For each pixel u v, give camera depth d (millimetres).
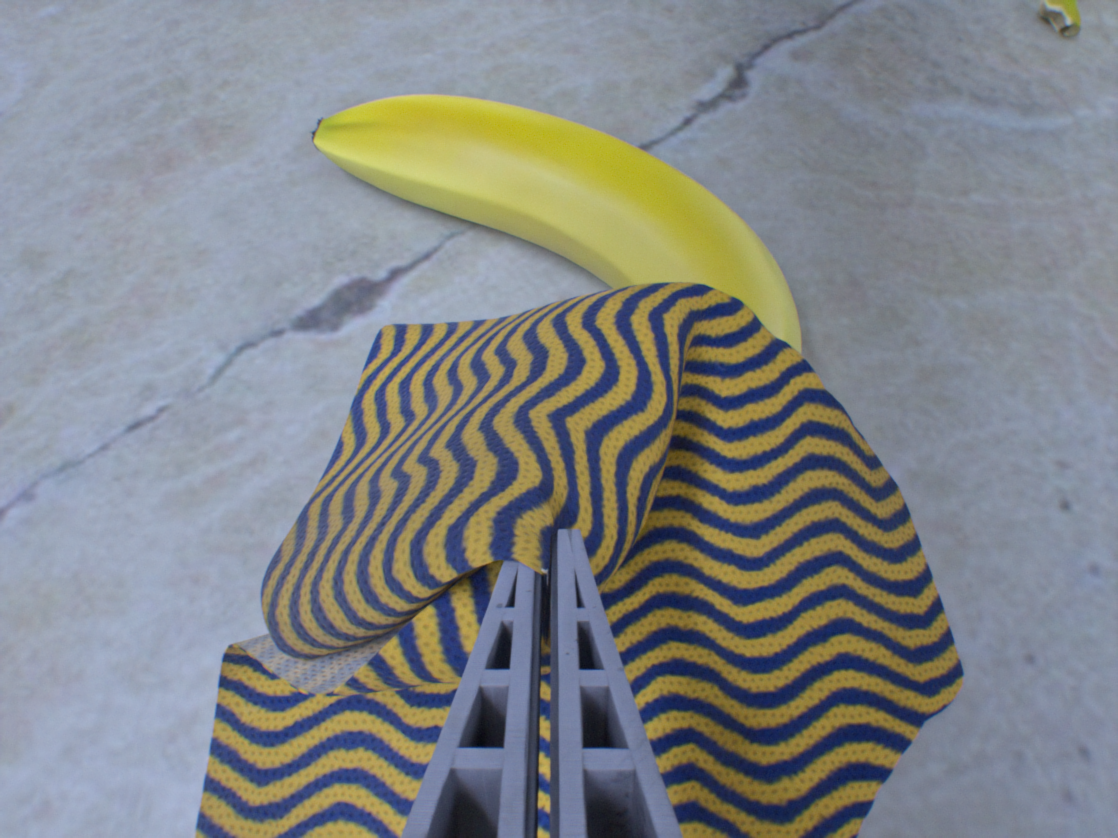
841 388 244
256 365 256
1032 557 218
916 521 224
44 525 233
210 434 245
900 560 213
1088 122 290
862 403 241
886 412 240
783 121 295
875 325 254
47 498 237
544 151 243
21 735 207
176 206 288
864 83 303
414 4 334
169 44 329
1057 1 304
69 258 279
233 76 318
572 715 101
